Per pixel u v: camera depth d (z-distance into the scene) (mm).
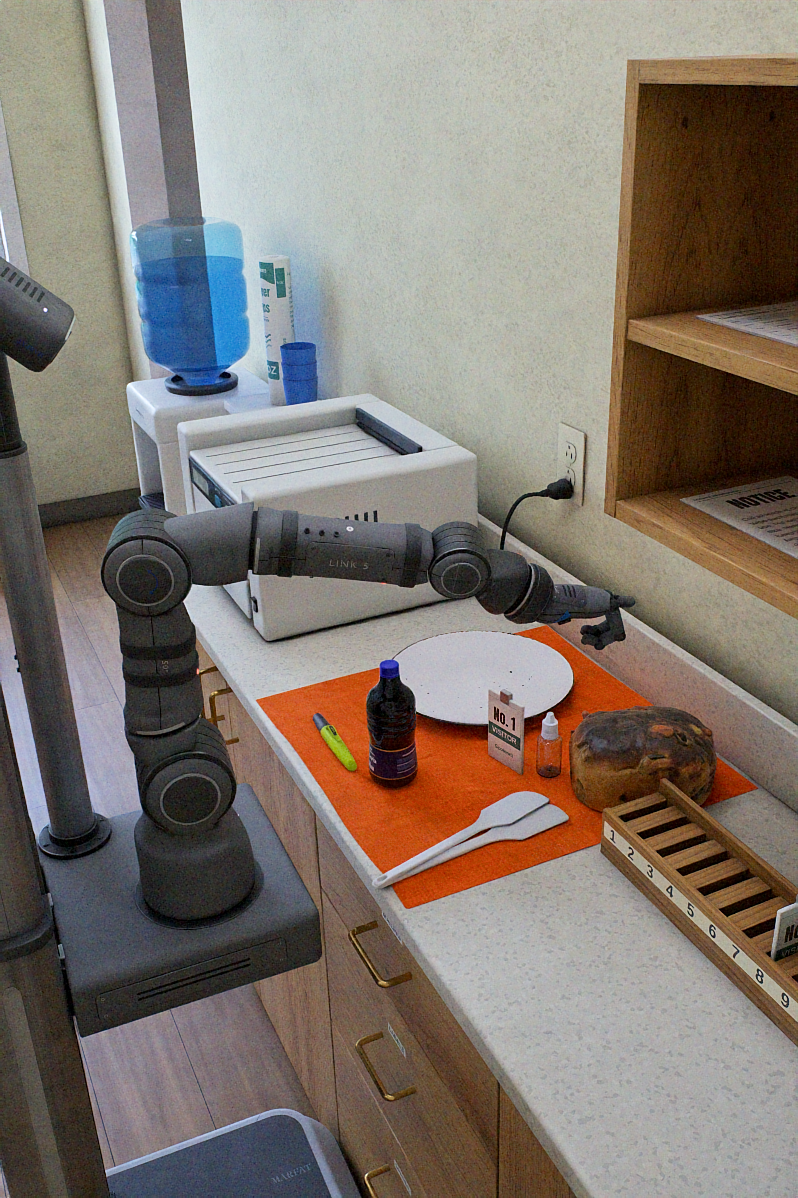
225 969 1267
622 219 1032
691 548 1043
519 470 1873
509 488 1917
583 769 1343
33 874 1136
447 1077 1263
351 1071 1651
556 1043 1051
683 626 1551
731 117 1025
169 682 1174
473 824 1338
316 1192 1643
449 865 1283
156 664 1166
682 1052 1038
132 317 4366
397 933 1316
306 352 2369
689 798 1260
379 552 1130
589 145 1515
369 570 1141
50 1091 1217
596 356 1604
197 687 1204
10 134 4081
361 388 2419
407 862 1273
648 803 1282
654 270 1053
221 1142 1723
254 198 2788
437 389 2087
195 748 1219
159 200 4061
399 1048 1407
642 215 1025
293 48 2366
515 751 1430
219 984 1274
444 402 2072
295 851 1678
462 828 1343
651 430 1124
